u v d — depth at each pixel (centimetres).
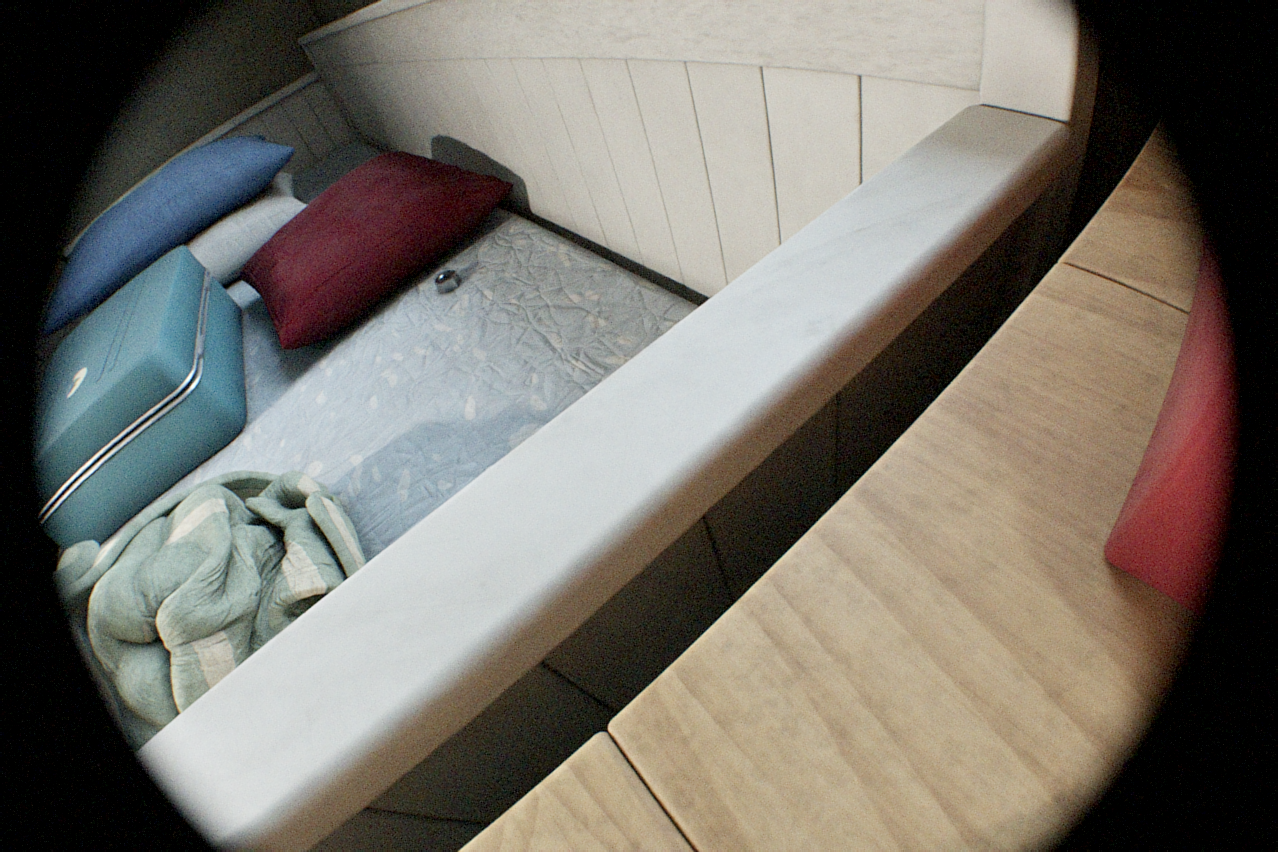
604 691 21.3
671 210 52.7
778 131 35.6
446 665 12.1
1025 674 8.7
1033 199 20.0
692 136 43.0
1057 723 8.0
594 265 66.0
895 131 28.7
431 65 77.3
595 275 64.4
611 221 64.6
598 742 10.1
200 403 59.4
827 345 15.4
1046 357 12.9
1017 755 7.9
